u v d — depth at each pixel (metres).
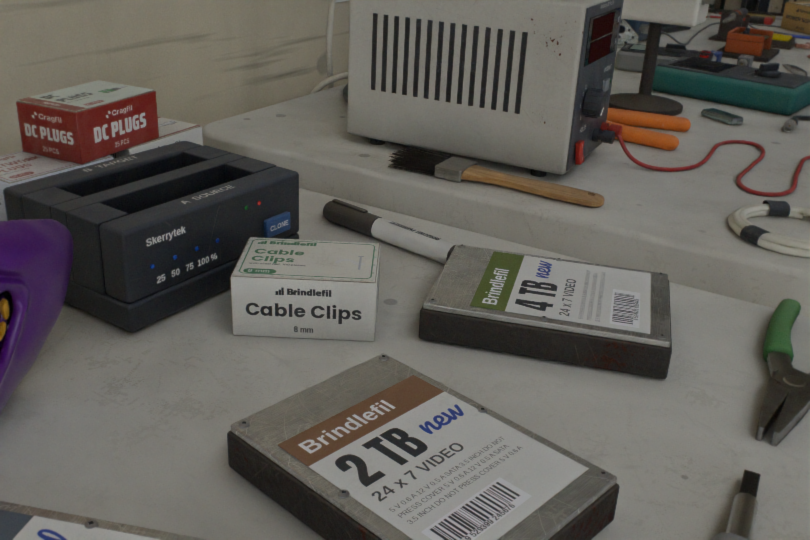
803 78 1.157
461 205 0.790
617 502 0.399
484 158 0.849
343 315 0.518
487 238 0.687
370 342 0.525
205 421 0.442
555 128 0.804
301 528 0.373
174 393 0.464
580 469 0.377
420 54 0.842
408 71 0.854
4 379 0.421
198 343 0.514
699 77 1.171
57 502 0.381
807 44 1.618
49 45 0.824
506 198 0.776
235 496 0.390
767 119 1.099
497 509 0.350
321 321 0.520
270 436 0.389
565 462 0.381
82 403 0.451
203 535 0.366
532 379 0.494
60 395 0.457
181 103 0.993
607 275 0.567
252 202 0.570
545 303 0.525
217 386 0.472
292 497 0.372
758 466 0.429
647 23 1.599
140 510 0.379
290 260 0.531
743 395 0.489
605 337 0.497
